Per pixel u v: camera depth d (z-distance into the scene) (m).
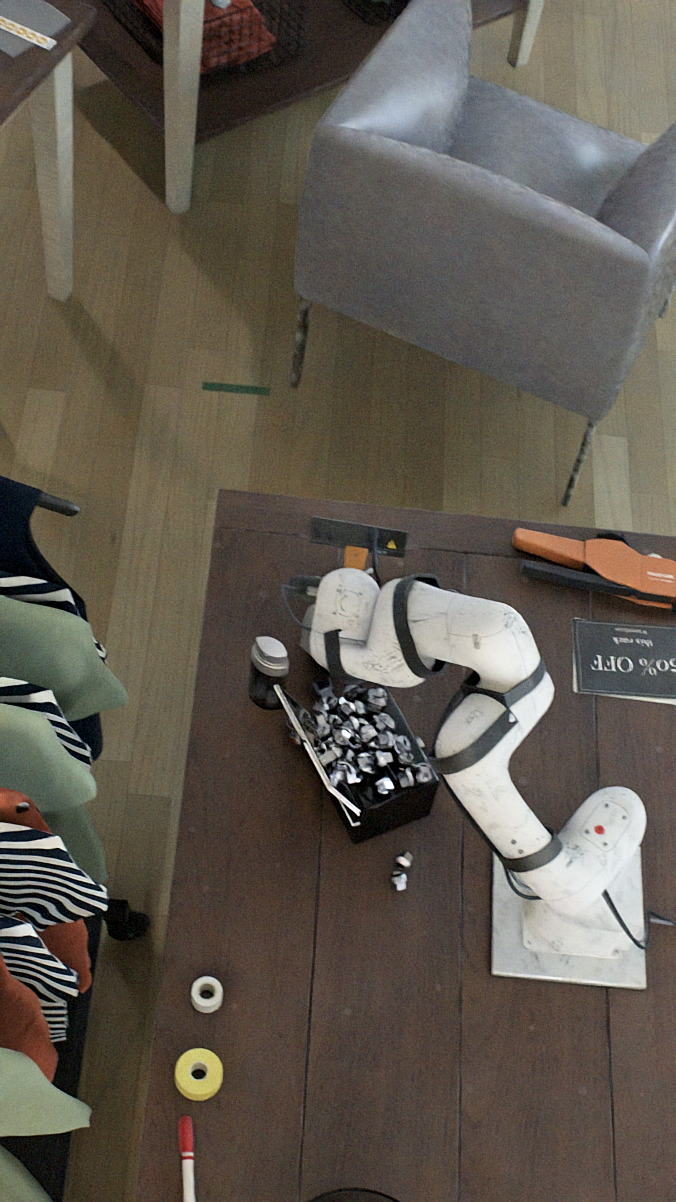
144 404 3.668
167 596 3.393
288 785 2.277
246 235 3.996
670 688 2.431
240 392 3.718
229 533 2.503
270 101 3.971
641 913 2.132
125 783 3.147
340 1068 2.065
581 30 4.581
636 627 2.485
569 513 3.628
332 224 3.293
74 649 2.031
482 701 1.908
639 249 3.061
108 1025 2.884
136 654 3.308
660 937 2.211
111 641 3.318
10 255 3.875
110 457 3.576
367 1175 1.996
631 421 3.797
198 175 4.093
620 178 3.322
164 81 3.728
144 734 3.210
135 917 2.920
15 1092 1.767
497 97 3.640
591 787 2.327
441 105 3.356
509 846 1.912
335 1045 2.081
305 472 3.611
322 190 3.243
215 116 3.920
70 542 3.441
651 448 3.759
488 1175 2.011
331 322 3.867
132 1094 2.822
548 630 2.468
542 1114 2.060
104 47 4.015
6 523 2.095
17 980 1.802
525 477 3.671
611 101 4.425
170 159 3.886
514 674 1.899
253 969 2.124
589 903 1.942
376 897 2.198
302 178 4.128
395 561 2.507
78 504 3.497
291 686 2.365
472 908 2.205
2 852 1.852
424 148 3.192
